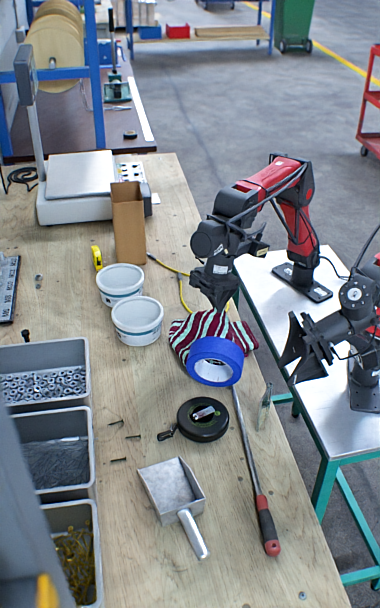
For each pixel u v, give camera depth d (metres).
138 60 6.987
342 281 1.606
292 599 0.805
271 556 0.862
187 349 1.225
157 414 1.101
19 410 1.019
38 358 1.167
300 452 2.108
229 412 1.107
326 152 4.521
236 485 0.969
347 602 0.800
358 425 1.174
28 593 0.288
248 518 0.917
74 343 1.160
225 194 1.096
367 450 1.127
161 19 9.429
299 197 1.261
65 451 1.009
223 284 1.145
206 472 0.991
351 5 11.198
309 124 5.066
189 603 0.800
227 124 5.030
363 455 1.138
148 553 0.864
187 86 6.021
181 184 1.946
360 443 1.135
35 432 1.016
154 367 1.209
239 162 4.324
